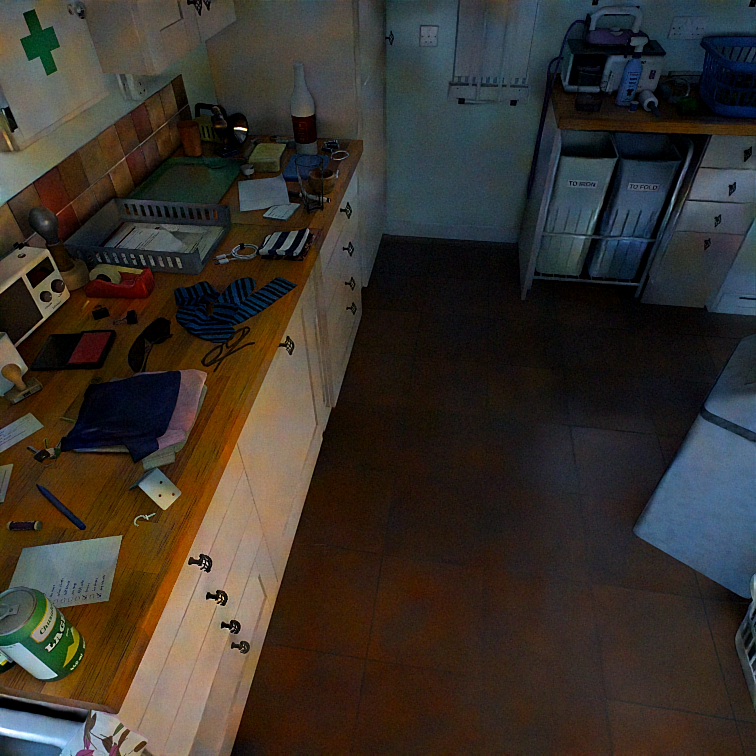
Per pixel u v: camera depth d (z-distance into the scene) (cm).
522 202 310.0
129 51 134.4
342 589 175.6
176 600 91.2
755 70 202.0
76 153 147.0
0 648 62.7
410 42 264.7
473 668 158.2
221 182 177.5
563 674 156.7
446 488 202.5
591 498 198.5
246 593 127.0
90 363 113.4
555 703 151.5
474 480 204.9
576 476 205.6
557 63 242.0
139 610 77.9
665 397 234.0
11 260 120.0
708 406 143.4
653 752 143.1
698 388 237.5
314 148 190.4
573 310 278.5
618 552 183.3
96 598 79.3
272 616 169.8
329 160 189.1
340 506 197.7
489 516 193.8
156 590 80.0
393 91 280.8
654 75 230.6
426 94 279.3
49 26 114.9
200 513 91.5
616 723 147.9
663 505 170.9
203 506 92.4
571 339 262.2
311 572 179.9
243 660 132.2
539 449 214.9
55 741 70.5
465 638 164.2
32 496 92.0
